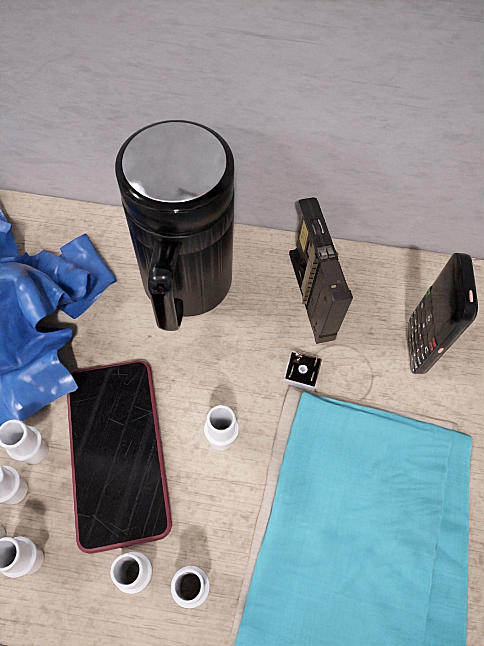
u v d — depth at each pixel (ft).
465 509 1.495
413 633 1.347
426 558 1.422
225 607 1.386
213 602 1.390
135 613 1.375
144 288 1.728
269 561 1.396
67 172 1.807
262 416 1.601
